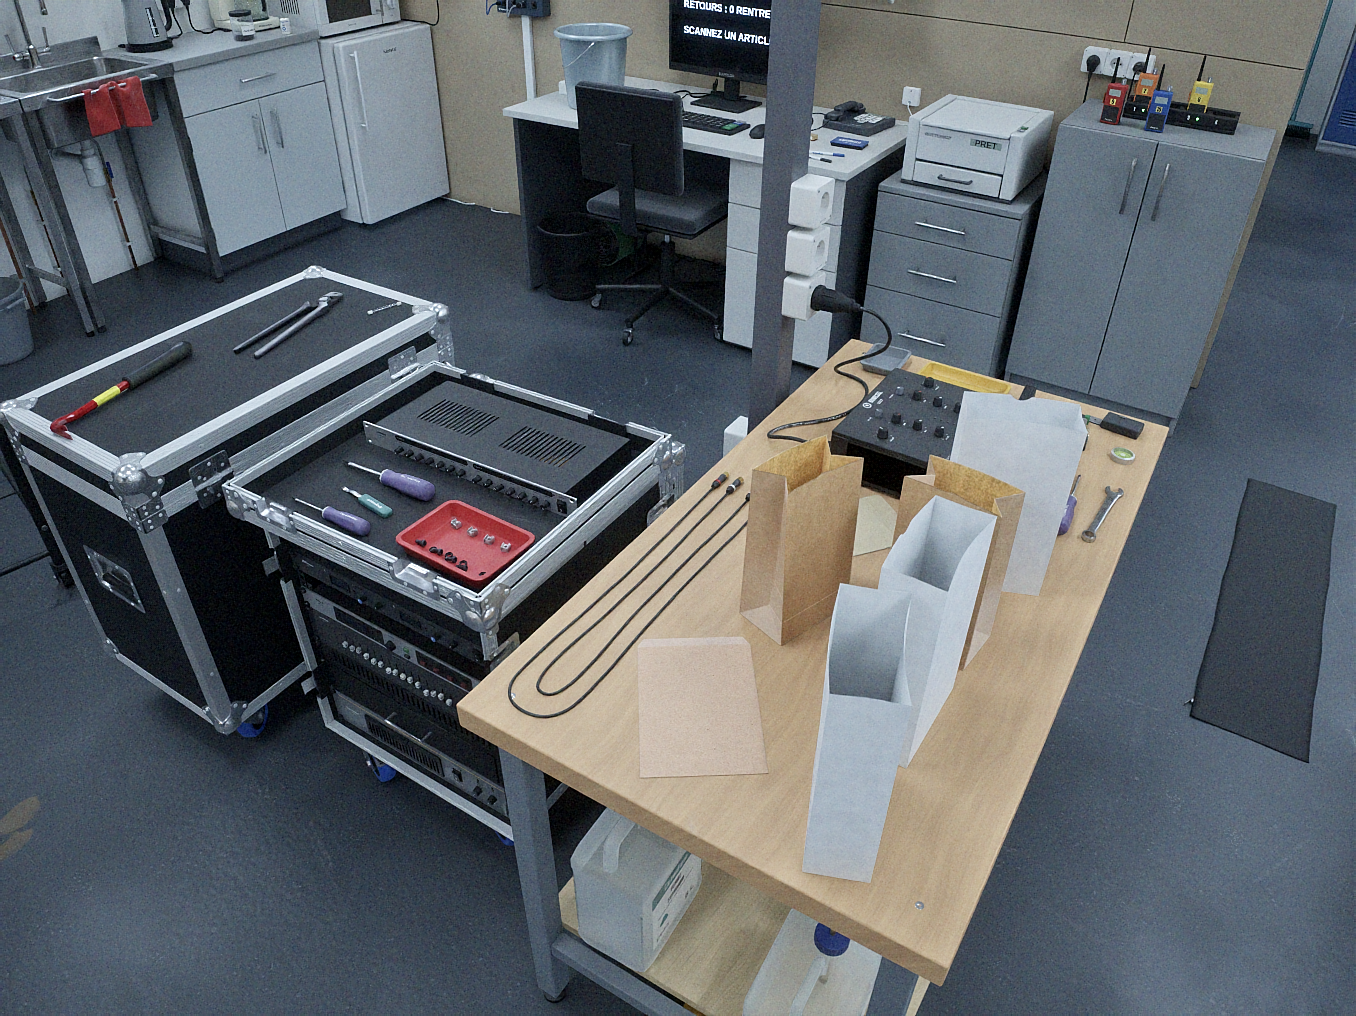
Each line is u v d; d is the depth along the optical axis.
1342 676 2.283
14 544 2.639
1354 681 2.270
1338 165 5.776
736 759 1.132
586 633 1.301
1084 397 3.275
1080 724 2.164
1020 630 1.315
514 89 4.379
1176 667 2.309
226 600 1.843
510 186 4.687
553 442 1.704
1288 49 2.771
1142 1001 1.648
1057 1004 1.647
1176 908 1.793
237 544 1.823
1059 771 2.058
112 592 1.897
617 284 3.812
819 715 1.191
